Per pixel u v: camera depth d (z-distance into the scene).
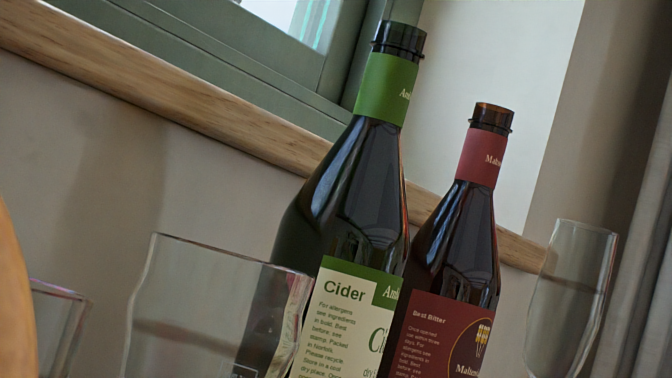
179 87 0.756
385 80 0.765
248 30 1.148
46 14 0.657
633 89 1.437
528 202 1.265
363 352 0.744
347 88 1.289
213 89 0.784
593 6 1.296
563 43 1.277
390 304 0.756
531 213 1.271
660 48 1.483
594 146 1.374
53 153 0.713
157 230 0.801
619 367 1.406
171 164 0.799
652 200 1.375
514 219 1.268
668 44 1.503
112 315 0.782
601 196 1.421
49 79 0.699
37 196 0.709
